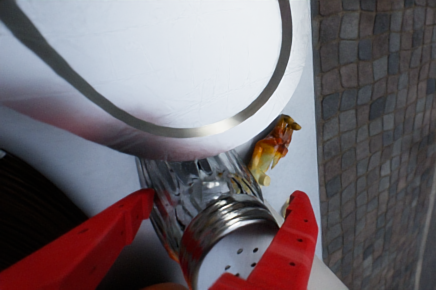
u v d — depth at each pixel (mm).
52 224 125
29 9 64
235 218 85
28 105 63
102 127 71
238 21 91
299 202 101
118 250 84
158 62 79
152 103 82
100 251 75
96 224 79
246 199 96
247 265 91
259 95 104
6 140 122
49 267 69
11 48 61
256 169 187
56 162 130
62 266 68
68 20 66
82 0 66
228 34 90
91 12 67
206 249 79
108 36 70
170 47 80
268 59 103
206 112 93
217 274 84
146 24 74
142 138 78
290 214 92
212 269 82
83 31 67
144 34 75
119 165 144
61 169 132
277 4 98
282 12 99
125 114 77
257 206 96
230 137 97
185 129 90
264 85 105
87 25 67
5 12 61
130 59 74
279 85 103
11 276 69
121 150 75
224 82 94
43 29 65
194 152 90
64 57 67
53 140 127
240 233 85
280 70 104
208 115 94
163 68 81
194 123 92
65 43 67
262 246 93
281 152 194
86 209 142
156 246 172
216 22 87
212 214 87
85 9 67
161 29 77
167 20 78
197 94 90
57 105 65
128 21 72
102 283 160
